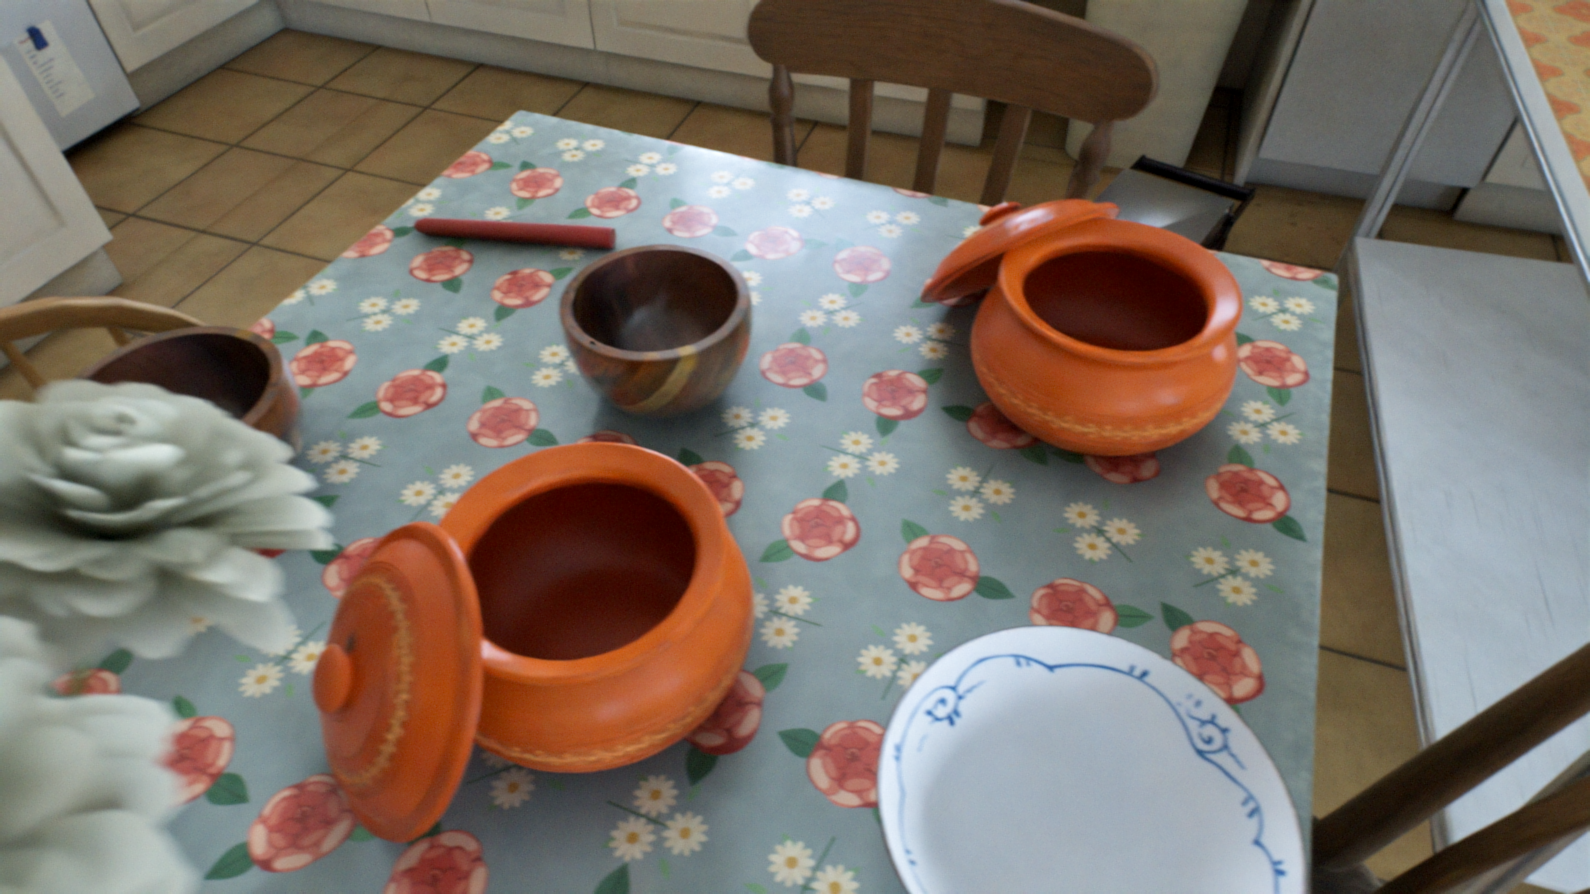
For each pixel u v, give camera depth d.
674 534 0.687
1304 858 0.471
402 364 0.865
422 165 2.563
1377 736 1.444
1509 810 1.134
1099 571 0.704
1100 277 0.853
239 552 0.204
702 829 0.578
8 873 0.142
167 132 2.682
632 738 0.547
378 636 0.532
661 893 0.554
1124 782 0.561
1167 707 0.546
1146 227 0.795
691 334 0.848
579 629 0.660
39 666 0.157
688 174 1.078
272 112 2.756
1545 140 1.225
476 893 0.555
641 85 2.821
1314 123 2.247
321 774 0.605
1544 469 1.489
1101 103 1.109
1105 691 0.562
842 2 1.167
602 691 0.536
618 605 0.673
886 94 2.535
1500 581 1.350
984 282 0.916
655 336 0.850
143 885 0.148
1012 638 0.560
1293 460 0.776
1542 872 1.088
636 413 0.779
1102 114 1.113
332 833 0.580
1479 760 0.757
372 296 0.932
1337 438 1.857
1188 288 0.805
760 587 0.696
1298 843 0.477
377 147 2.630
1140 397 0.706
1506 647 1.279
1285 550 0.715
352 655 0.541
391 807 0.529
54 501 0.203
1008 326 0.749
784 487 0.761
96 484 0.200
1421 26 2.059
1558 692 0.711
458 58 2.975
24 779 0.146
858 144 1.246
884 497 0.753
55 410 0.204
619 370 0.732
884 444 0.792
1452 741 0.774
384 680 0.522
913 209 1.027
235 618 0.202
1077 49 1.099
